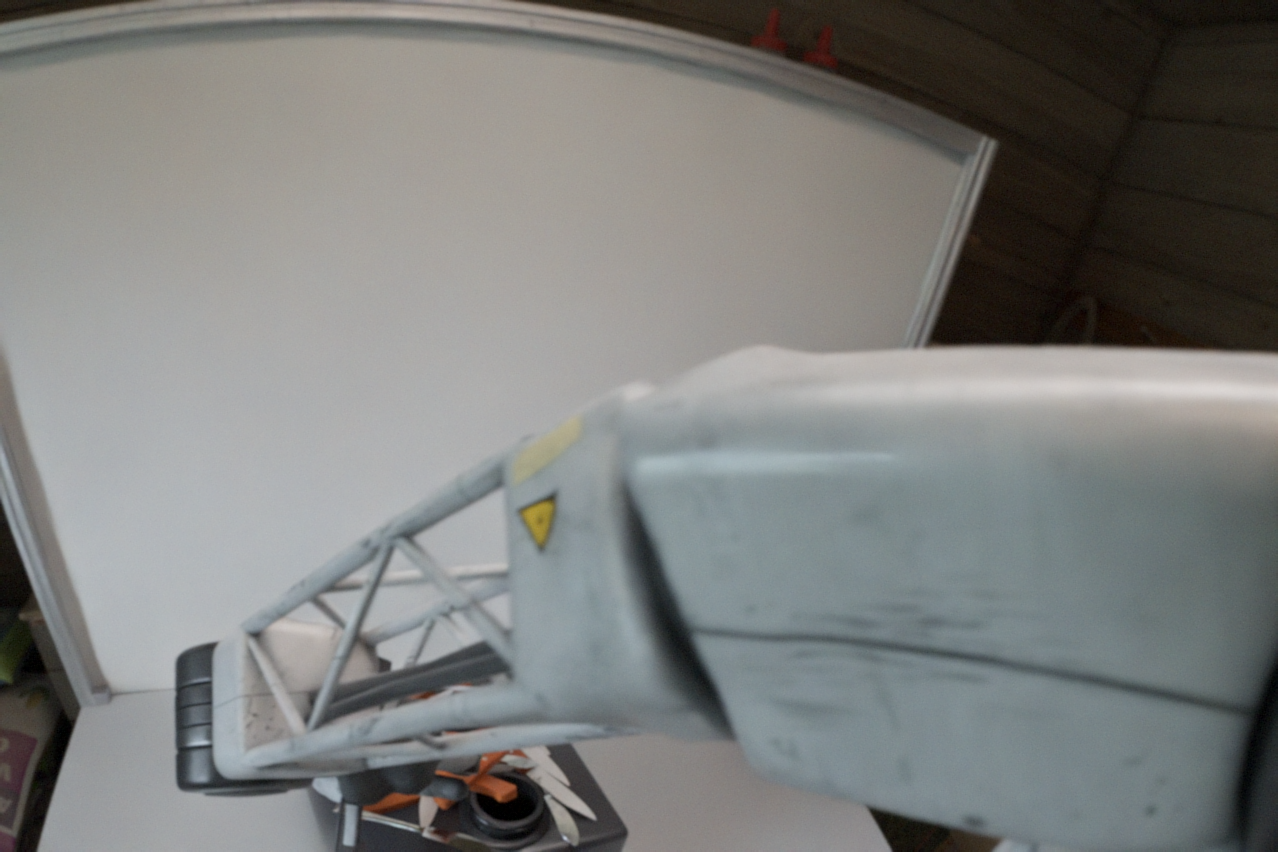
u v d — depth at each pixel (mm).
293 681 307
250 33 463
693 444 96
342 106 549
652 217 687
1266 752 57
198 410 846
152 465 900
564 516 129
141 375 787
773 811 1138
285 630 303
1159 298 1002
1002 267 1251
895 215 658
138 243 642
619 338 830
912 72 893
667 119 578
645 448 102
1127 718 73
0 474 829
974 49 822
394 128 578
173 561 1038
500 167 629
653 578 121
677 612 121
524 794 813
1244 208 728
